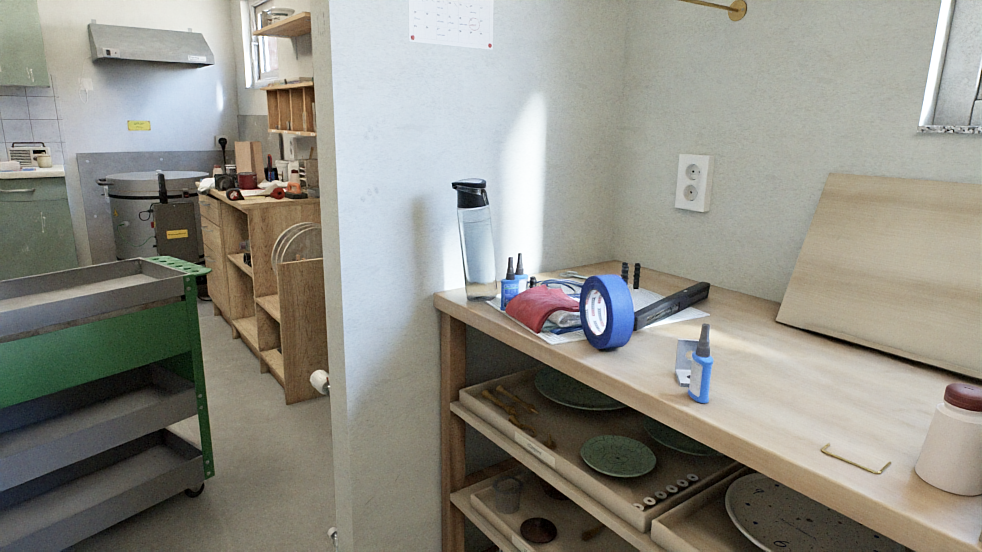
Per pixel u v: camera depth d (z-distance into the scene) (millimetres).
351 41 1128
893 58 1067
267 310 2705
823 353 1011
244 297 3393
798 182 1232
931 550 581
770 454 708
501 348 1511
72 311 1580
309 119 3091
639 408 869
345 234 1199
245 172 3282
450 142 1301
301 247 2735
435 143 1280
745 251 1348
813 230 1157
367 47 1149
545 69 1416
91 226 4317
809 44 1180
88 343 1623
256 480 2095
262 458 2230
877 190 1093
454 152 1312
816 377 915
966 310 942
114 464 2048
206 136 4673
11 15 3632
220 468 2163
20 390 1511
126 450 2085
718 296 1331
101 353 1653
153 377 2110
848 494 639
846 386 885
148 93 4388
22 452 1535
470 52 1286
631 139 1573
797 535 899
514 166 1419
